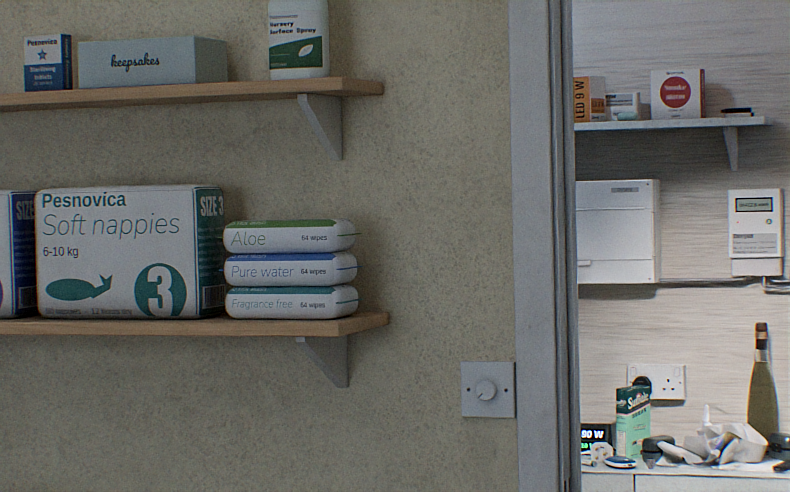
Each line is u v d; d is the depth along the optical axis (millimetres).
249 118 2844
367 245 2785
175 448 2915
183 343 2901
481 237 2721
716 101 4428
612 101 4441
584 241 4454
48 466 2998
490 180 2712
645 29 4481
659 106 4376
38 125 2975
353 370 2802
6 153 2999
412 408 2772
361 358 2797
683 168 4464
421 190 2751
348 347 2803
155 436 2926
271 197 2837
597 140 4535
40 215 2783
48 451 2996
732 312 4438
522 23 2670
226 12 2849
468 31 2714
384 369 2785
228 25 2849
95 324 2706
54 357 2984
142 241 2718
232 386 2875
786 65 4366
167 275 2706
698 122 4275
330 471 2823
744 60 4400
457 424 2748
